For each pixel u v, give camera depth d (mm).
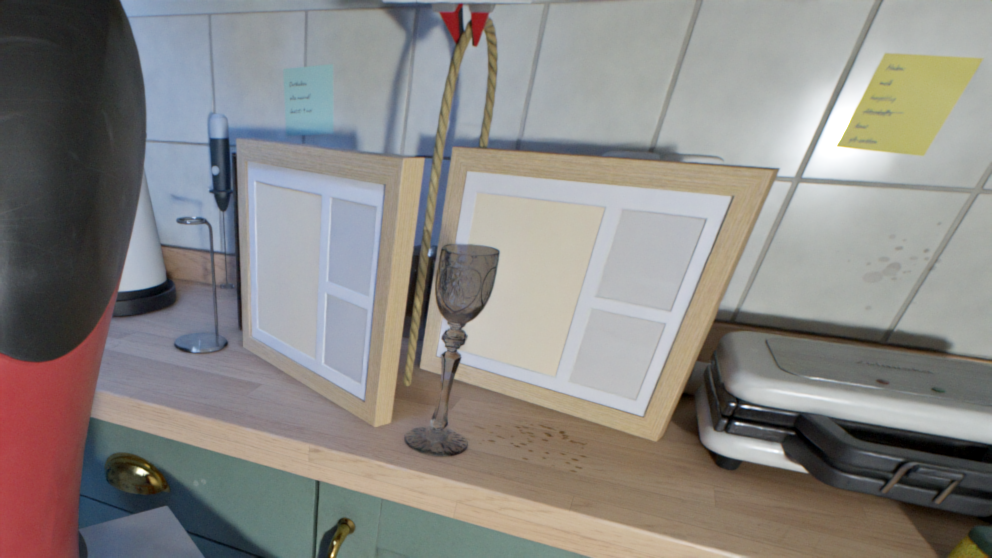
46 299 179
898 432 467
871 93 588
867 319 679
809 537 461
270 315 711
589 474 532
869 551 448
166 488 728
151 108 932
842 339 699
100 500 808
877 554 445
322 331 629
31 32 160
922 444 464
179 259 1046
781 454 507
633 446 578
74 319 192
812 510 492
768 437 507
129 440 716
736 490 515
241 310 823
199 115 904
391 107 783
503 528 519
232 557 744
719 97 639
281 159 589
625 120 683
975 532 416
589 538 487
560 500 496
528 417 626
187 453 682
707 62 629
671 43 634
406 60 749
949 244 618
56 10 165
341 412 627
